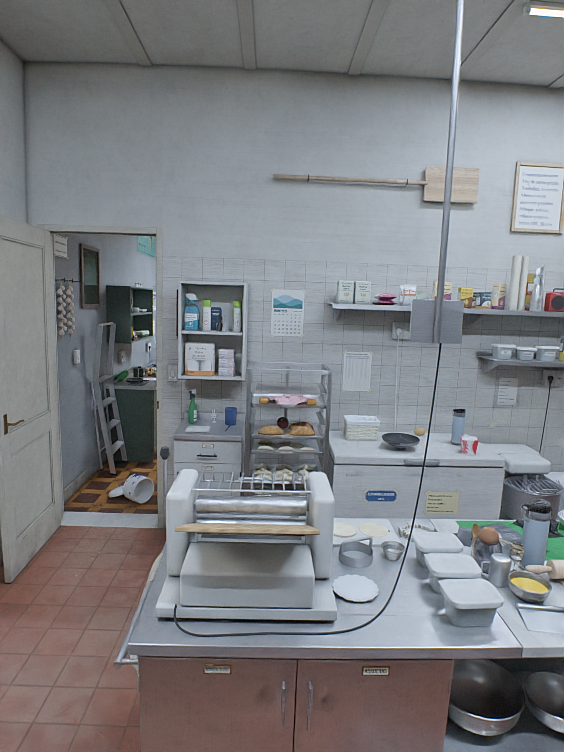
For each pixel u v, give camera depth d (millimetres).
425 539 1703
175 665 1288
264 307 3503
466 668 1646
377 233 3442
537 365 3312
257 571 1338
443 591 1394
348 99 3298
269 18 2654
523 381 3635
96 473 4857
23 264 3024
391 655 1277
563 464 3746
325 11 2570
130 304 5100
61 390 4033
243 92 3274
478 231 3456
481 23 2612
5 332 2825
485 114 3334
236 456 3232
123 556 3309
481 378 3623
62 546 3405
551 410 3676
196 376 3304
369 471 2995
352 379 3598
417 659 1308
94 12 2631
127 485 4150
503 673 1579
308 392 3607
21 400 3048
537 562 1638
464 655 1283
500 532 1930
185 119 3292
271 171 3359
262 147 3333
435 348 3580
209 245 3426
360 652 1273
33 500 3247
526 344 3592
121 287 5071
